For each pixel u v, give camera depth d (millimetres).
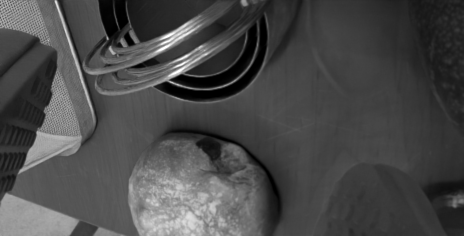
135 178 358
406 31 235
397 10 233
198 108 346
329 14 258
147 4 286
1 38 86
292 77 291
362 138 280
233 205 314
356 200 82
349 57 262
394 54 245
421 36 186
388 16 238
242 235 313
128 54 232
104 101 396
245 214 313
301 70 286
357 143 284
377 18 242
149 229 342
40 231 1716
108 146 419
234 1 211
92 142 428
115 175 432
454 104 167
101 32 363
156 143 357
